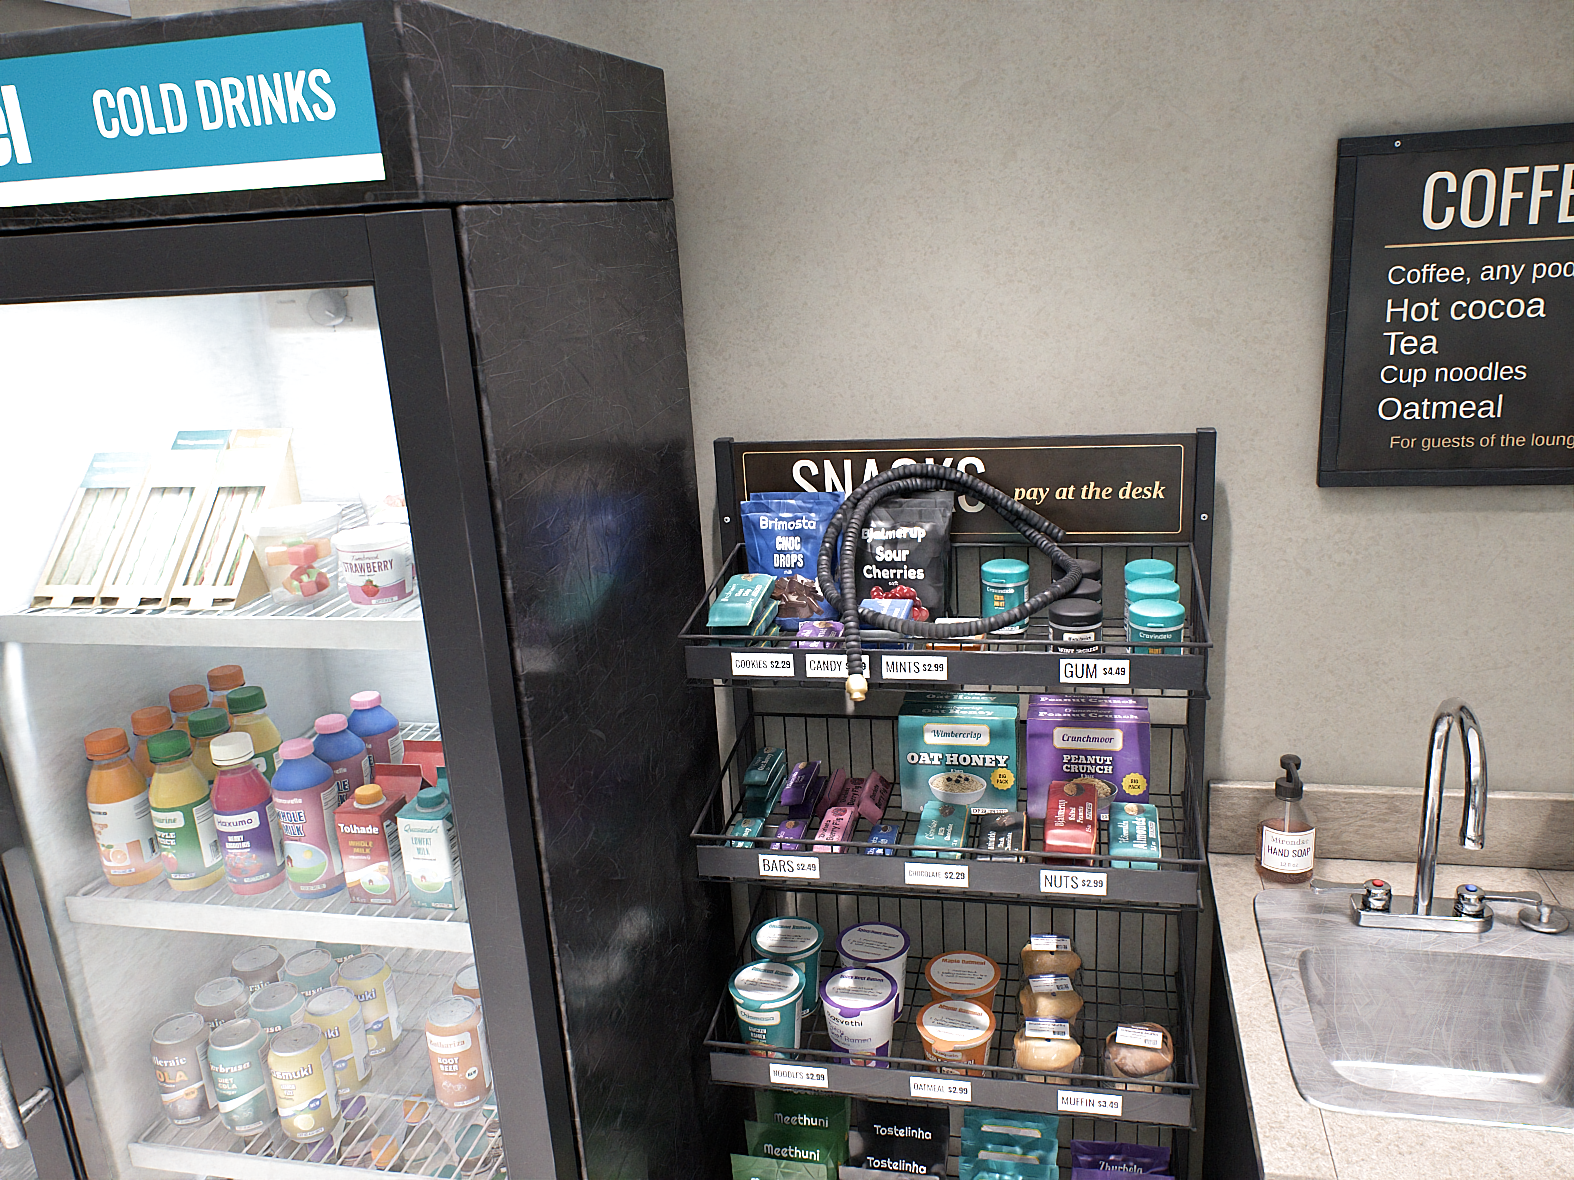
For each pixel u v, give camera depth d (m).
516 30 1.123
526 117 1.145
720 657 1.425
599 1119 1.339
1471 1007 1.464
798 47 1.535
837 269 1.604
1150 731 1.696
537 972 1.183
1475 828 1.310
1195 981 1.791
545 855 1.201
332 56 0.950
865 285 1.602
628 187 1.401
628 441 1.408
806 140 1.565
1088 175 1.508
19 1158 2.625
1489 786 1.621
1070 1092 1.449
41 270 1.054
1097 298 1.547
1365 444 1.521
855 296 1.609
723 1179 1.810
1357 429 1.518
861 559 1.510
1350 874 1.635
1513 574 1.538
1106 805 1.569
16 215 1.048
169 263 1.027
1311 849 1.605
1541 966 1.433
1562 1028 1.433
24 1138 1.306
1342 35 1.409
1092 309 1.552
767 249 1.615
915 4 1.493
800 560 1.577
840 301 1.615
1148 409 1.573
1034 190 1.526
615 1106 1.385
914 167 1.547
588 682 1.299
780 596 1.590
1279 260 1.491
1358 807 1.645
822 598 1.590
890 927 1.679
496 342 1.090
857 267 1.598
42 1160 1.382
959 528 1.612
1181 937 1.650
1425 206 1.432
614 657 1.371
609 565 1.354
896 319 1.606
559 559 1.225
